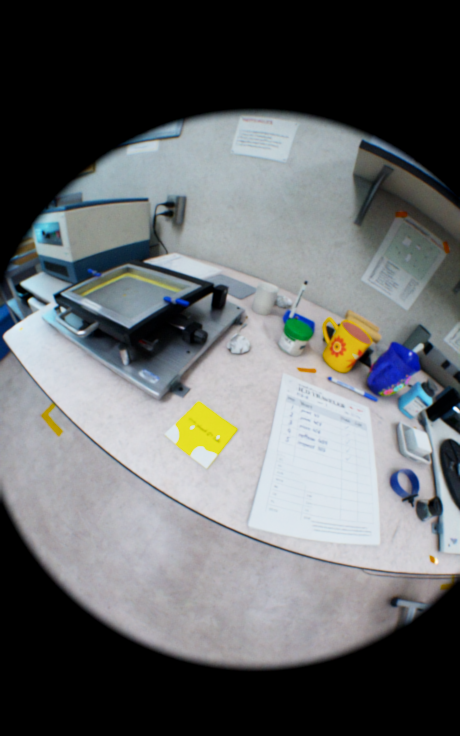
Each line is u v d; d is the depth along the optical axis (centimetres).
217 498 21.6
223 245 65.5
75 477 76.7
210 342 35.9
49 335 27.8
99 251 46.4
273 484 24.3
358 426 35.1
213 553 78.1
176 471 22.2
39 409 87.9
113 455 20.6
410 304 54.0
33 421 81.7
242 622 57.1
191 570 69.7
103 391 25.4
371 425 36.6
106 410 23.8
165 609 53.0
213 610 58.7
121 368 26.2
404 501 26.9
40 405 89.7
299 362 42.5
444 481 29.9
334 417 35.0
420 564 19.2
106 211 38.8
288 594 70.6
